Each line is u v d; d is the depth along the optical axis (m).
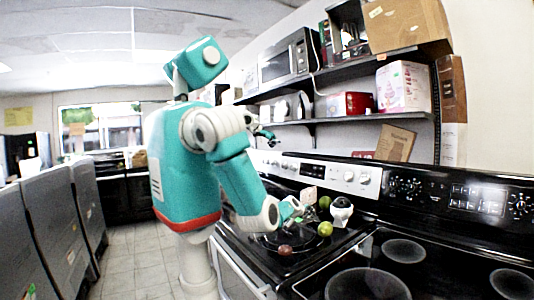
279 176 1.512
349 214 0.759
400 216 0.686
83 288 1.103
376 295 0.381
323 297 0.413
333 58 1.316
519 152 0.601
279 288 0.463
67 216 1.119
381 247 0.583
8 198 0.516
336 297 0.405
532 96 0.497
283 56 1.891
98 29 1.851
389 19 0.890
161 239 2.321
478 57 0.741
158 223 2.801
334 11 1.267
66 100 3.866
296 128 2.337
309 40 1.507
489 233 0.381
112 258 1.776
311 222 0.856
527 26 0.418
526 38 0.447
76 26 1.624
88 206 1.568
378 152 1.155
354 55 1.171
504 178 0.351
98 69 3.114
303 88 1.970
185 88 0.468
